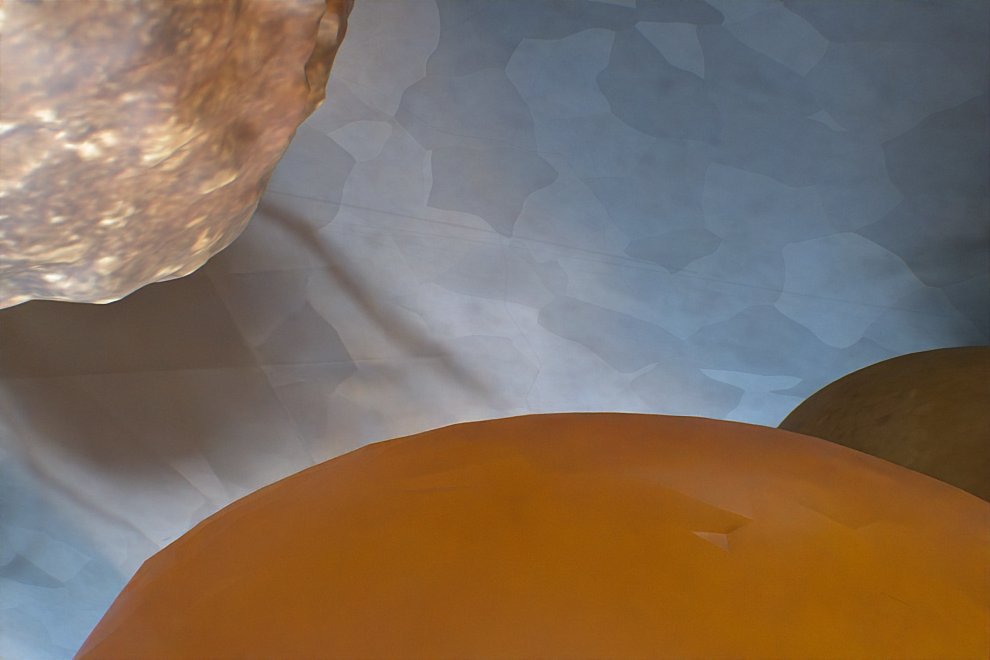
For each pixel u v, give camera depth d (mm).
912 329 206
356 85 208
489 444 86
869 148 192
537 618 74
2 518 284
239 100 165
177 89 155
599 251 213
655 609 74
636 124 199
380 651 75
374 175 216
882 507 82
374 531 80
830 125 192
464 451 86
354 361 237
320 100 190
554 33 195
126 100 154
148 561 91
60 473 272
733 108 194
